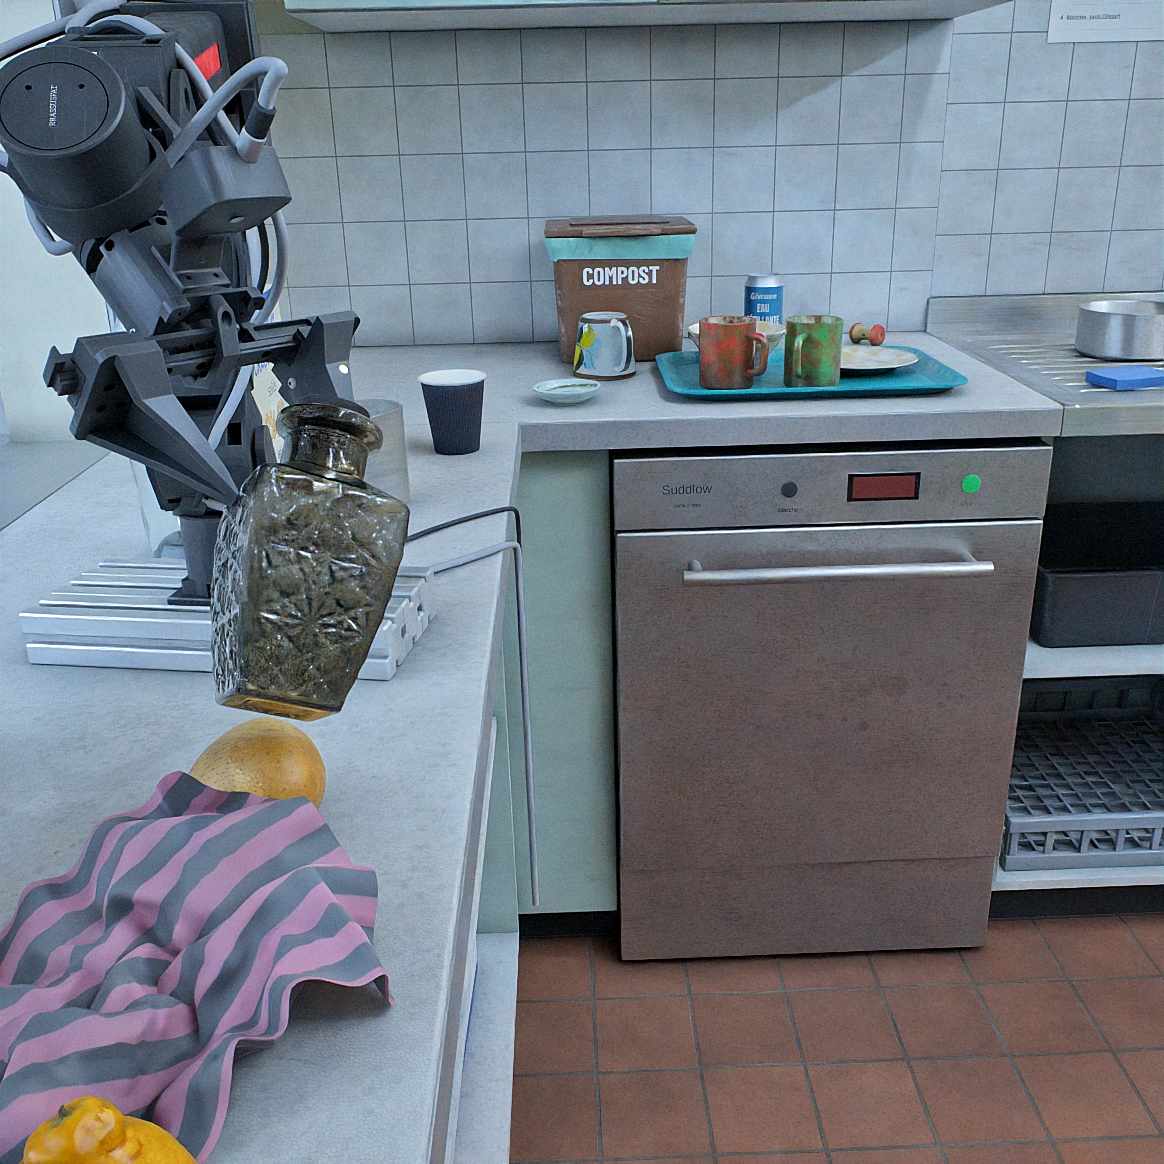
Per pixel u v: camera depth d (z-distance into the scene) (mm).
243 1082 454
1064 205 2009
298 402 566
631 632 1618
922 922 1847
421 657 822
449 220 1986
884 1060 1666
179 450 547
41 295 1390
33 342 1411
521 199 1977
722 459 1533
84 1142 333
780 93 1927
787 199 1990
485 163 1953
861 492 1555
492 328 2056
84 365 518
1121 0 1889
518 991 1817
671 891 1809
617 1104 1601
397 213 1979
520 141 1942
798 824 1746
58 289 1388
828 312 2065
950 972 1836
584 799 1759
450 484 1231
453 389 1301
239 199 519
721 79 1916
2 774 682
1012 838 1864
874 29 1895
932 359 1725
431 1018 485
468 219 1986
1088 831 1864
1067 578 1743
